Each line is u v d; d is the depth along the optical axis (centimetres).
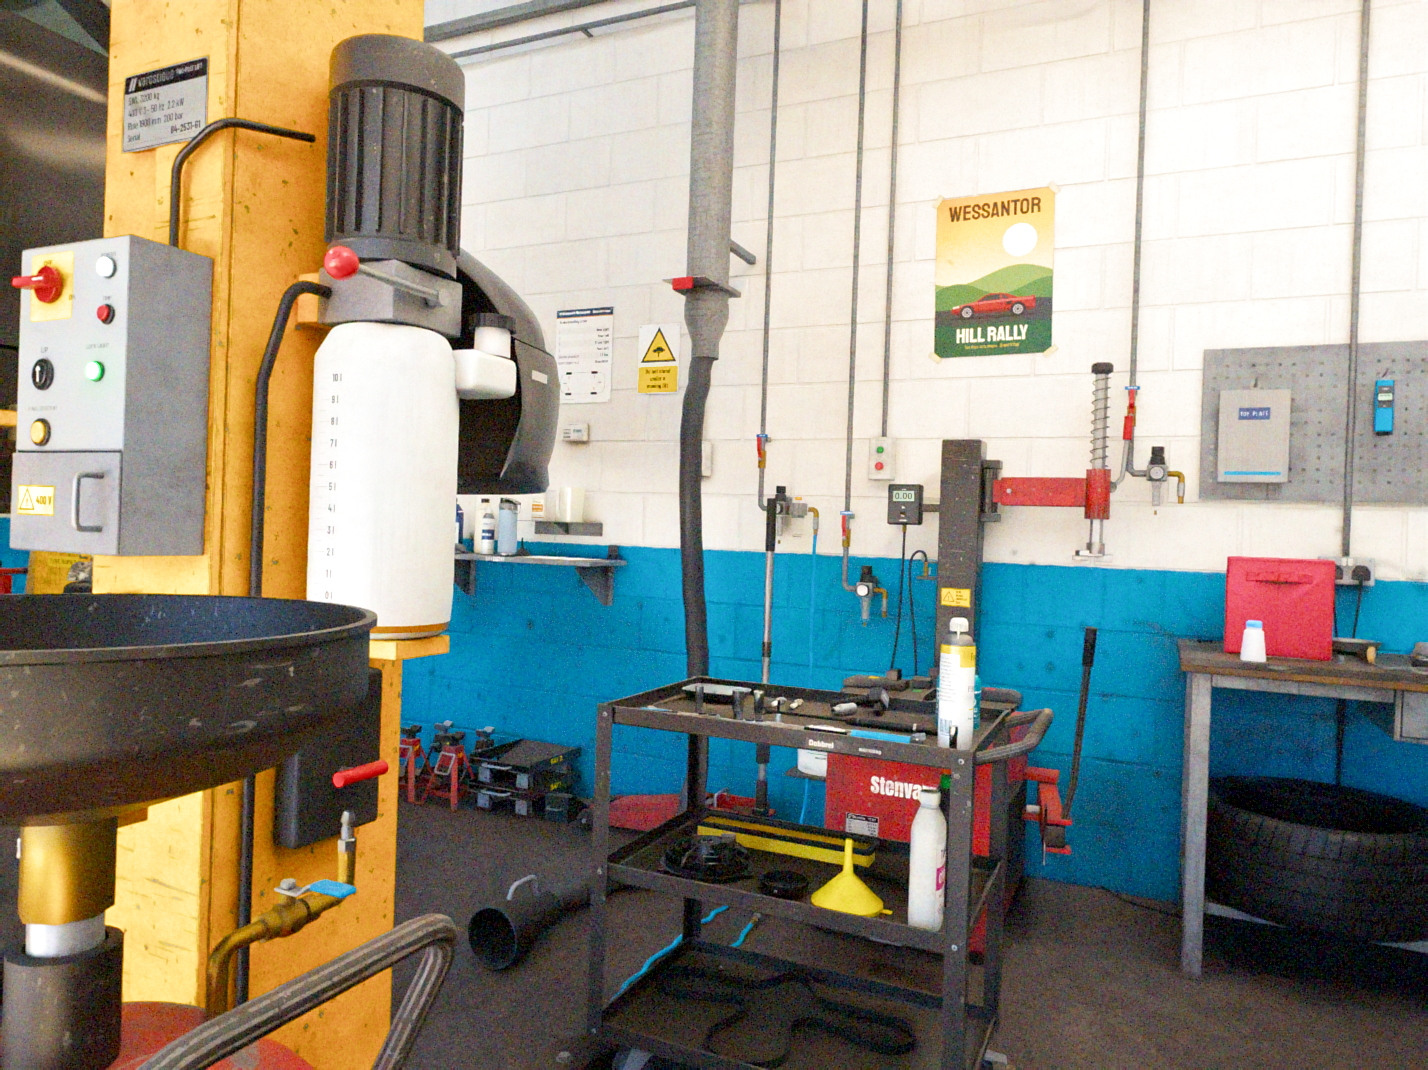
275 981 127.0
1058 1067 221.6
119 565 125.9
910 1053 200.4
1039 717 192.8
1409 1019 250.2
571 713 428.8
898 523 350.0
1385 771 300.9
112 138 127.4
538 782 417.1
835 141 379.6
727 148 350.2
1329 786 300.8
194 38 118.4
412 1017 71.0
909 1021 213.6
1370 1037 240.2
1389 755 300.5
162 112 120.6
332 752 128.7
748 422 394.0
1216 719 320.9
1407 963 284.2
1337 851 249.9
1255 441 311.7
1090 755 337.3
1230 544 319.7
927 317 363.3
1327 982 269.9
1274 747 313.7
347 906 138.1
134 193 125.4
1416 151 299.3
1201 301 324.2
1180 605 325.9
